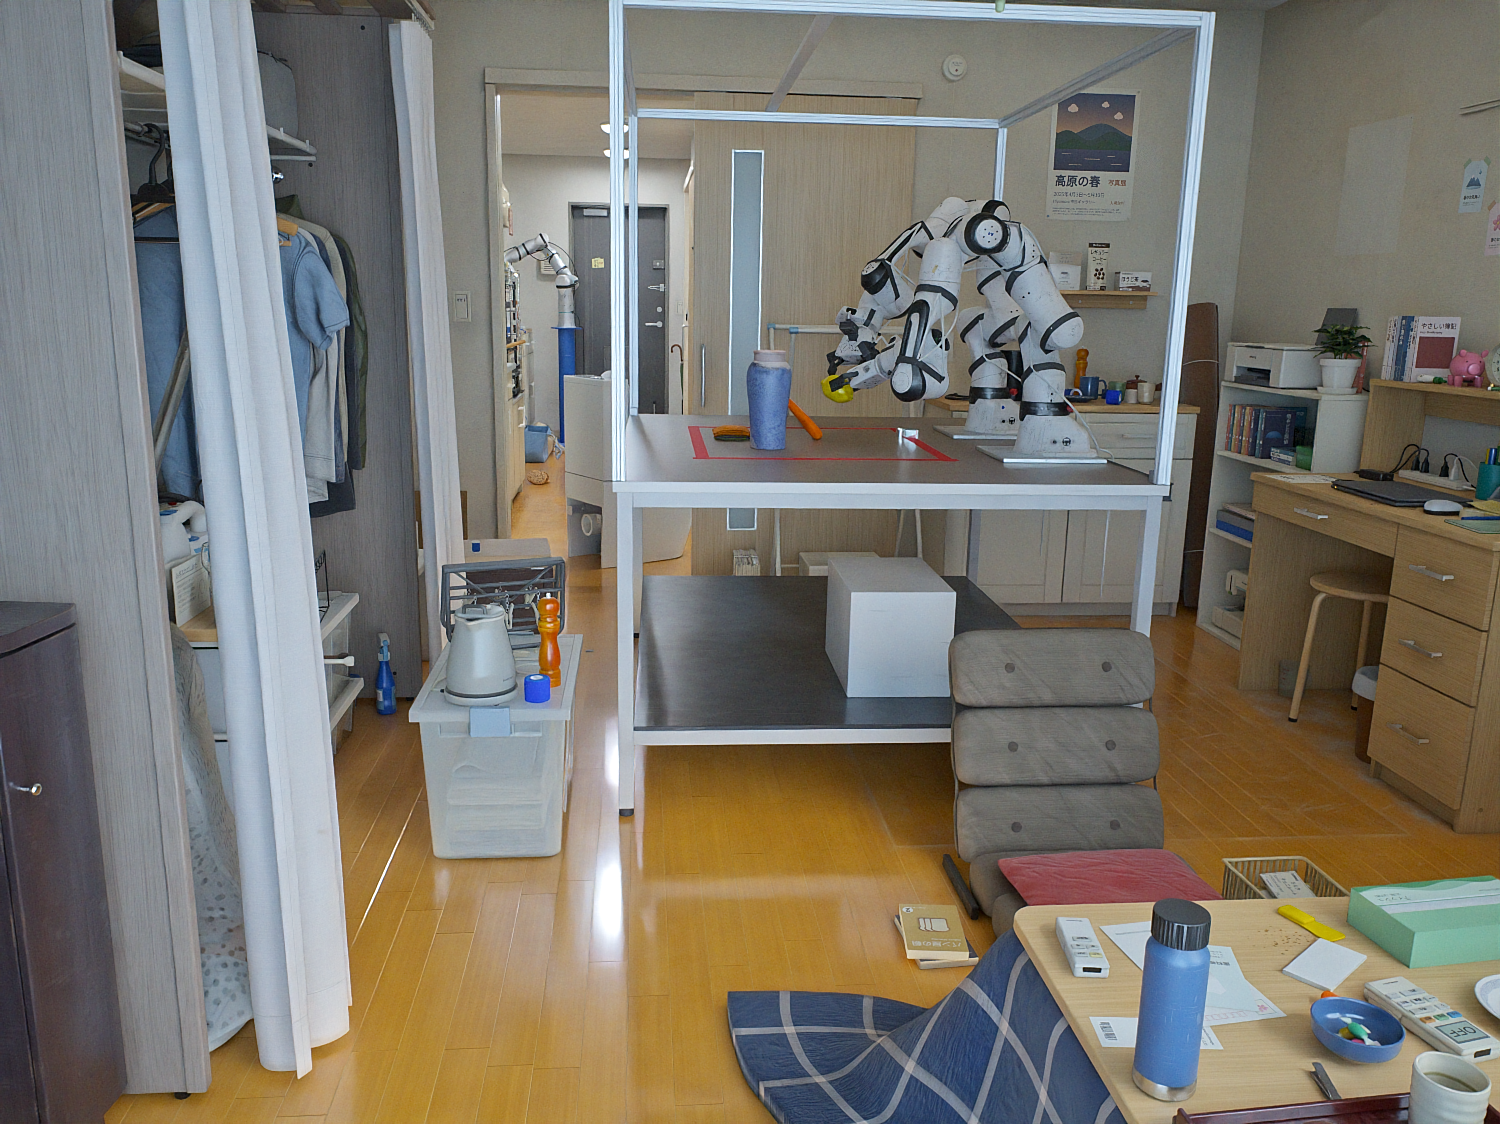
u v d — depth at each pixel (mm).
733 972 2200
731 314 4772
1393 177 3941
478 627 2510
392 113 3260
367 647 3586
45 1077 1535
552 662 2660
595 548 5768
